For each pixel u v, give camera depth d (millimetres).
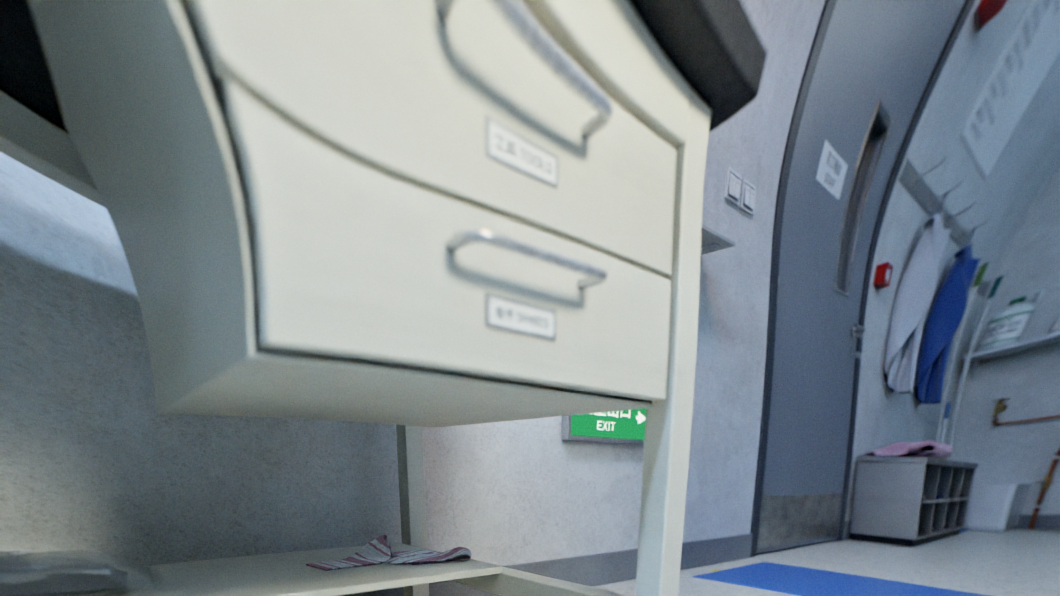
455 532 1307
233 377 429
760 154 1840
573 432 1465
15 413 786
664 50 507
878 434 3044
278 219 328
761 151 1840
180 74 340
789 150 1929
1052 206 3732
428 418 804
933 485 2819
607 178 494
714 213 1736
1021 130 3221
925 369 3238
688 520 1938
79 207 806
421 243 391
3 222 777
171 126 384
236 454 973
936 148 2698
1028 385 3756
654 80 504
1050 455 3719
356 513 1140
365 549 929
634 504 1727
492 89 406
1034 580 1861
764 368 2094
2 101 707
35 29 619
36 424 797
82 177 728
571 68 406
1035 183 3648
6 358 779
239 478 984
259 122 318
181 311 501
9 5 611
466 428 1276
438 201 393
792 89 1875
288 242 334
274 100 323
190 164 379
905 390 2936
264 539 1032
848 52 2028
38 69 660
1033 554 2509
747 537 2211
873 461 2772
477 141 404
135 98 423
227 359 395
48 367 797
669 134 533
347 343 371
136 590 679
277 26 324
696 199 573
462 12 387
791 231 2067
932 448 2683
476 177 409
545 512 1485
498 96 409
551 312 479
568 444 1496
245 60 315
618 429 1578
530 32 382
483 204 419
